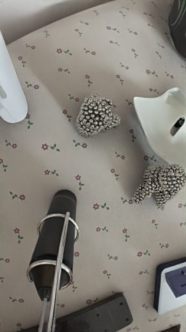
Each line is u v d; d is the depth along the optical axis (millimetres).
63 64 225
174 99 264
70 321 185
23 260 191
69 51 228
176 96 262
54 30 227
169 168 188
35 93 210
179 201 263
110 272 221
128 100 248
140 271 232
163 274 222
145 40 268
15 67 206
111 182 231
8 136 199
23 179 199
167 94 255
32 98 208
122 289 225
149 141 218
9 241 189
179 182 184
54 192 209
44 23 282
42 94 213
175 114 251
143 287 234
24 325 181
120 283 225
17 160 199
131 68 254
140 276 232
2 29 228
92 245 217
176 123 265
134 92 252
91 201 221
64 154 217
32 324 184
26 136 205
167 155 227
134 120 247
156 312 236
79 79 229
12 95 128
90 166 224
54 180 210
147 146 251
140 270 232
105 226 225
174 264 235
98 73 238
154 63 266
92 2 307
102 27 248
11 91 122
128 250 231
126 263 227
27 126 206
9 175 194
